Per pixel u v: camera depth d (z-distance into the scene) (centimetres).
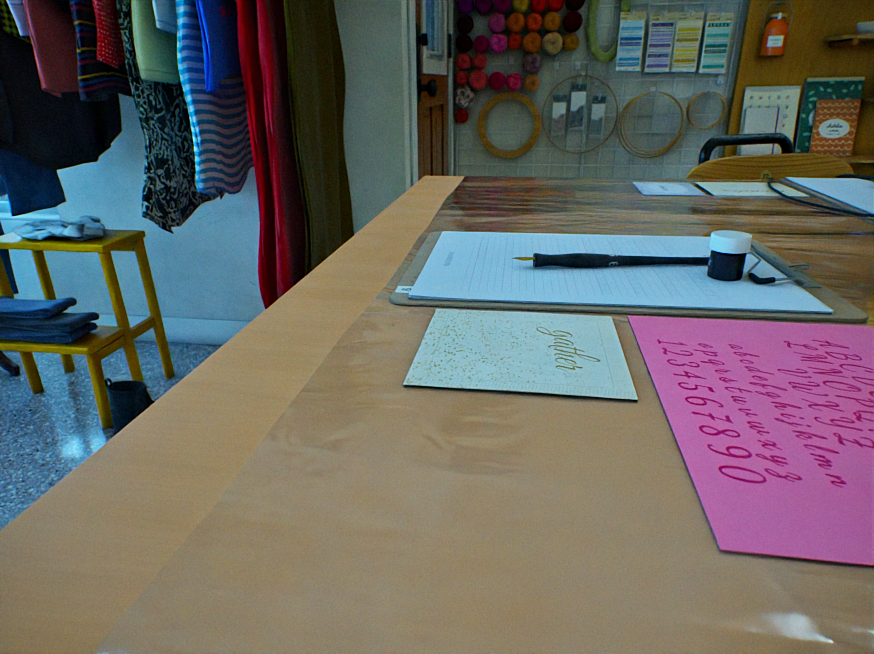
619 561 22.4
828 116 275.6
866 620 20.0
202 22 147.4
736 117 285.0
